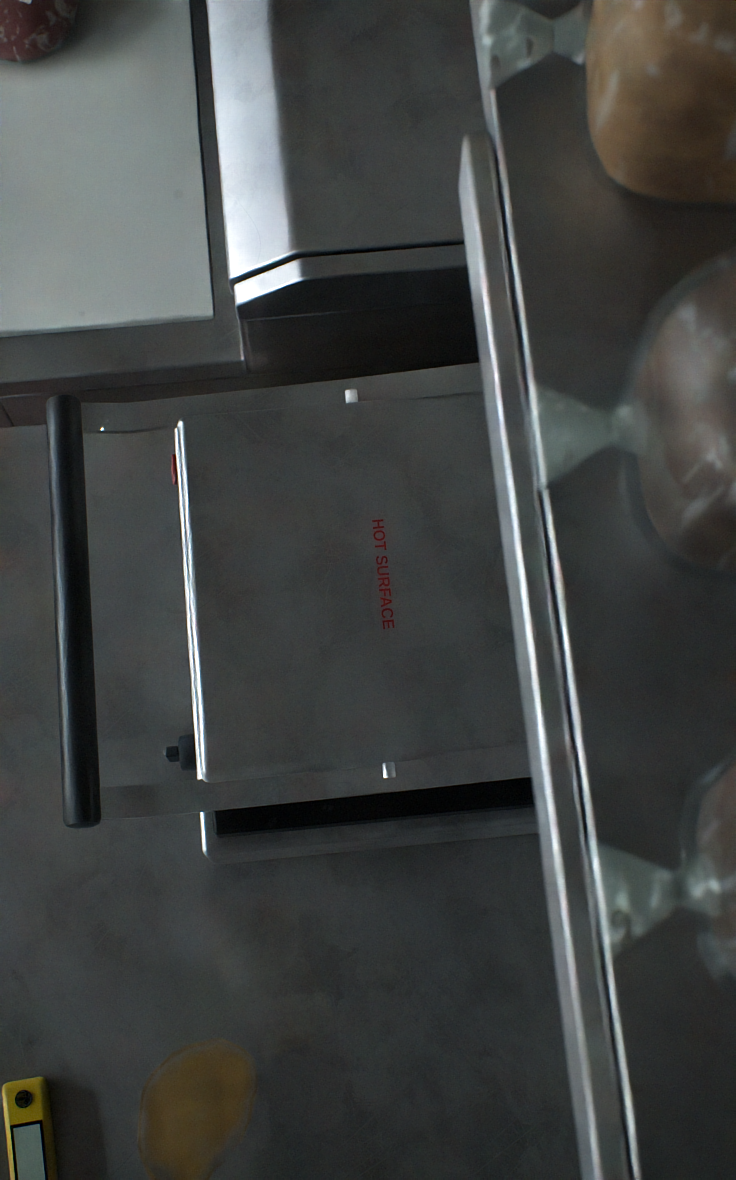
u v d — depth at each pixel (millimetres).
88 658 1186
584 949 609
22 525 1424
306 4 1409
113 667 1388
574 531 652
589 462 661
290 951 1323
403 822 1250
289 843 1245
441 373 1255
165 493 1434
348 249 1344
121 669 1388
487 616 1202
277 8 1408
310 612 1200
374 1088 1293
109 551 1418
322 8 1408
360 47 1398
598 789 623
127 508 1430
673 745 628
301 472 1231
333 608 1201
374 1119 1287
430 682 1187
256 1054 1299
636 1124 588
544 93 710
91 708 1176
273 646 1192
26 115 1541
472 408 1250
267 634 1195
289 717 1177
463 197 730
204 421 1242
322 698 1182
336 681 1186
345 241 1345
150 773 1363
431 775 1170
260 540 1215
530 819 1253
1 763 1363
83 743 1164
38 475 1437
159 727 1374
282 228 1352
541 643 643
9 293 1488
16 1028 1302
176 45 1565
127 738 1371
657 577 647
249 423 1242
